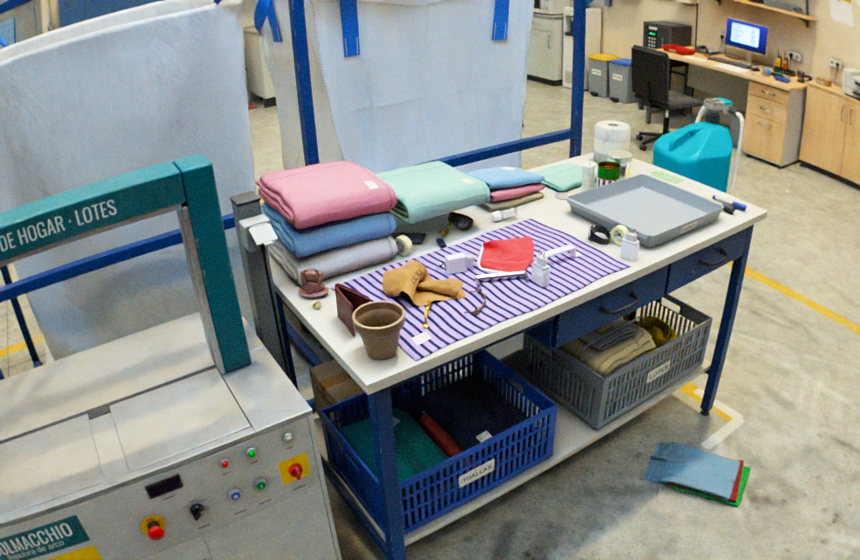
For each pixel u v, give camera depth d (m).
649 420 2.488
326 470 2.050
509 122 2.775
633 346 2.159
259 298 1.675
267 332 1.729
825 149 4.765
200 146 2.087
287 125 3.086
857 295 3.189
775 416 2.427
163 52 1.838
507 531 2.063
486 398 2.077
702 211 2.022
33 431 1.361
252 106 7.122
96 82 1.761
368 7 2.241
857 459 2.123
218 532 1.428
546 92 7.289
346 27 2.245
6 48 2.228
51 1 5.753
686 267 1.909
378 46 2.360
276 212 1.761
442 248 1.874
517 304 1.584
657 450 2.331
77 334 2.155
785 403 2.489
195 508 1.347
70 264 1.868
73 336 2.143
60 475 1.237
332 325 1.546
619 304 1.779
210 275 1.431
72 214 1.199
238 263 2.364
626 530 2.021
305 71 2.034
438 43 2.479
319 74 2.673
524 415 2.006
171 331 1.733
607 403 2.093
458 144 2.740
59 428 1.373
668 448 2.323
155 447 1.327
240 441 1.360
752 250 3.713
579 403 2.162
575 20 2.579
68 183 1.837
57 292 2.038
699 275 1.975
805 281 3.358
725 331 2.273
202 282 1.431
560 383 2.232
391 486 1.565
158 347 1.666
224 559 1.472
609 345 2.118
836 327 2.937
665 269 1.845
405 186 1.875
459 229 1.965
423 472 1.708
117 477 1.243
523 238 1.844
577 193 2.068
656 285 1.850
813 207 4.280
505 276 1.683
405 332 1.500
